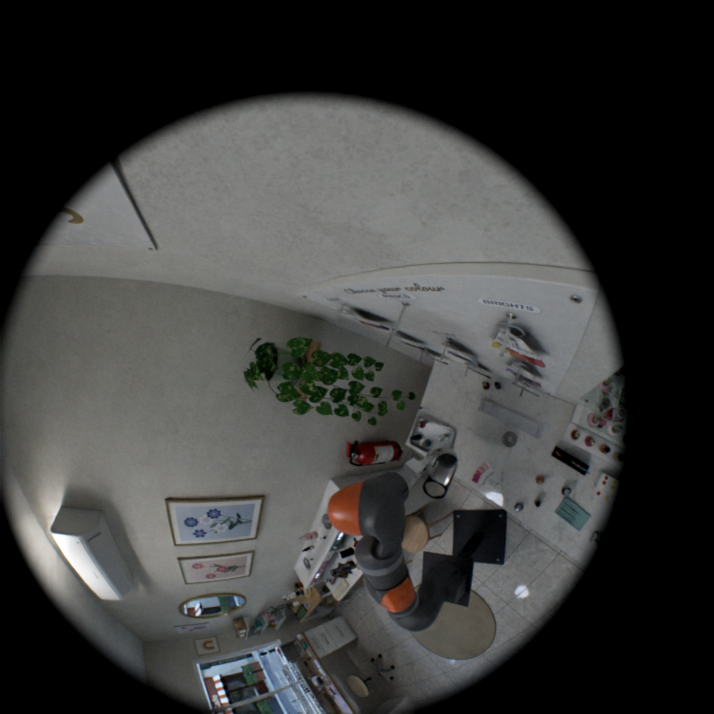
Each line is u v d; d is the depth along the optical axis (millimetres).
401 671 1235
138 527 890
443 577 762
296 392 753
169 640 1495
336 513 439
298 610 1923
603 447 257
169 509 946
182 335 730
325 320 981
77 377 542
